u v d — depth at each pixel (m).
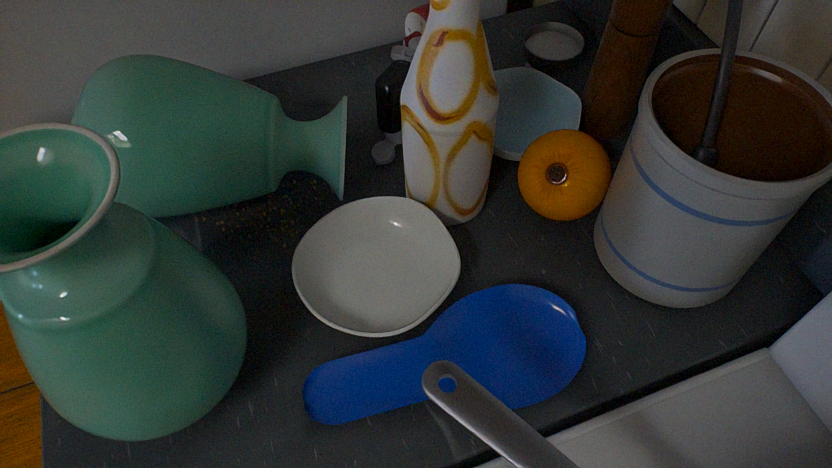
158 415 0.376
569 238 0.539
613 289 0.509
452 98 0.429
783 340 0.459
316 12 0.642
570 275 0.517
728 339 0.482
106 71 0.466
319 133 0.513
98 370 0.338
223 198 0.504
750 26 0.506
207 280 0.386
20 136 0.314
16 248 0.307
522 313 0.482
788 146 0.445
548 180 0.502
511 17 0.722
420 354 0.463
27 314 0.316
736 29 0.427
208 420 0.448
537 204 0.517
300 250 0.494
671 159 0.385
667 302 0.490
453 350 0.468
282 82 0.660
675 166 0.386
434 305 0.462
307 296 0.473
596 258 0.526
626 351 0.476
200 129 0.467
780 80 0.432
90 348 0.328
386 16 0.679
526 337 0.475
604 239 0.504
